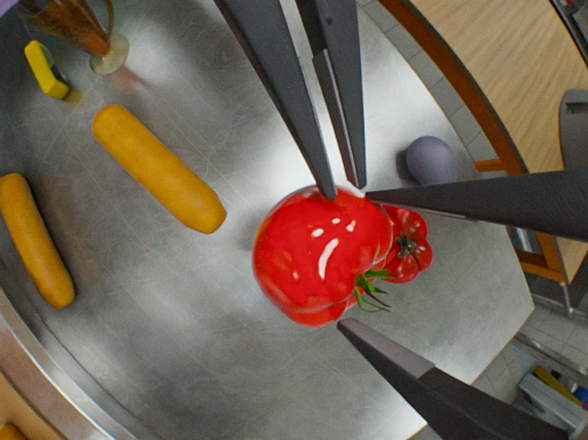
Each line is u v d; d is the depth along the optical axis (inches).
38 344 6.49
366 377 13.41
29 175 10.34
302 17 3.49
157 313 11.77
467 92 12.77
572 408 39.24
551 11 12.26
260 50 3.06
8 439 4.59
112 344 11.57
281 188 12.06
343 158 4.34
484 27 11.44
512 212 2.76
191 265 11.82
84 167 10.81
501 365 58.98
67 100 10.36
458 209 3.48
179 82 11.11
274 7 2.84
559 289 42.15
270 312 12.43
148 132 9.92
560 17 54.85
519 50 11.88
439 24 11.08
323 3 2.92
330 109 4.00
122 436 6.82
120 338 11.61
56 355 10.26
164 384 12.06
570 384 57.94
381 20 47.16
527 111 12.17
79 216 10.94
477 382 58.07
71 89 10.34
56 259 10.02
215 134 11.52
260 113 11.69
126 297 11.53
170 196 9.64
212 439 12.65
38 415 5.80
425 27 11.53
